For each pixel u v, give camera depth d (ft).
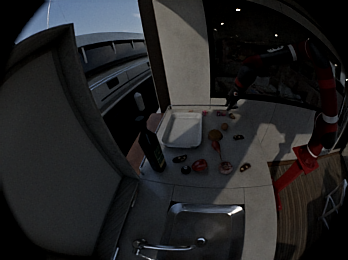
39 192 0.323
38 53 0.227
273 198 0.991
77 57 0.475
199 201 1.265
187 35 2.007
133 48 11.462
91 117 0.830
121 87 10.459
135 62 12.583
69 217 0.539
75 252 0.340
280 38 4.013
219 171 1.544
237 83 1.611
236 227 1.068
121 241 0.879
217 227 1.274
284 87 11.265
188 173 1.597
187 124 2.448
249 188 1.232
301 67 7.056
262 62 1.337
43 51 0.267
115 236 0.877
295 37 2.073
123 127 9.384
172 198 1.349
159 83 3.002
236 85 1.636
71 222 0.534
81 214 0.700
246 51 19.268
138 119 1.142
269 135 3.292
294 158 3.693
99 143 1.092
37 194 0.295
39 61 0.273
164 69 2.704
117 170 1.436
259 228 0.768
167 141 2.145
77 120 0.807
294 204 2.194
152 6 1.529
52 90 0.494
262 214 0.895
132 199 1.325
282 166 3.775
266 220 0.808
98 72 7.768
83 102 0.729
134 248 0.738
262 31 4.221
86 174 0.898
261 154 1.585
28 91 0.263
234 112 2.597
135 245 0.752
